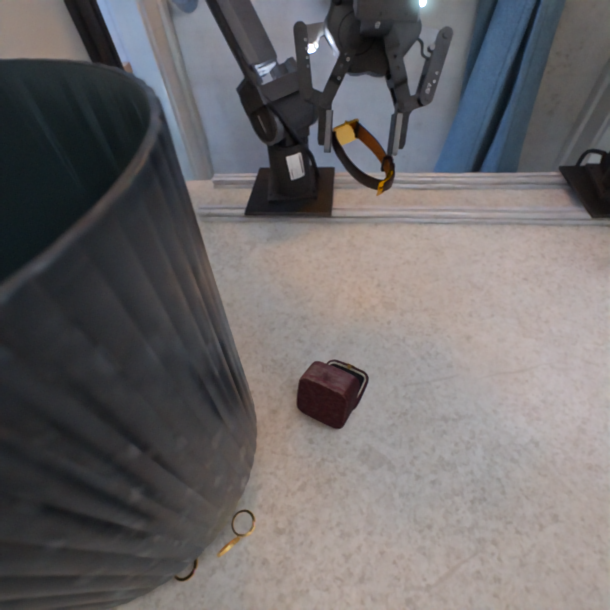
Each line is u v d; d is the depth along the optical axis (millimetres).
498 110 788
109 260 100
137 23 759
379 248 536
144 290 118
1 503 100
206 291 175
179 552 228
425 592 279
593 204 531
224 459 229
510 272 489
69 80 198
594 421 355
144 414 135
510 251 515
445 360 409
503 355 408
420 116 926
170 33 830
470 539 299
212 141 1054
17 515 107
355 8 242
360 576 287
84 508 129
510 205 583
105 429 120
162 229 125
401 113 334
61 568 142
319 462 346
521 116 737
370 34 299
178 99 906
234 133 1027
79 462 116
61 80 200
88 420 111
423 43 313
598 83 813
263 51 469
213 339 185
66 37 475
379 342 430
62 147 234
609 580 278
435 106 903
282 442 361
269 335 446
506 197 598
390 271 504
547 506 311
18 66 200
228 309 477
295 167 544
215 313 191
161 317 130
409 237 548
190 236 155
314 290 490
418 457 343
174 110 902
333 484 333
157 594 288
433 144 978
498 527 303
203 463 201
